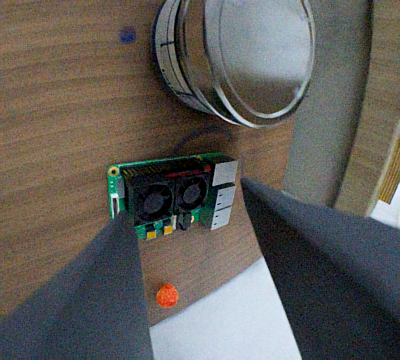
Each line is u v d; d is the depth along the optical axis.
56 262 0.109
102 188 0.112
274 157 0.205
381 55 0.126
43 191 0.091
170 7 0.074
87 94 0.088
